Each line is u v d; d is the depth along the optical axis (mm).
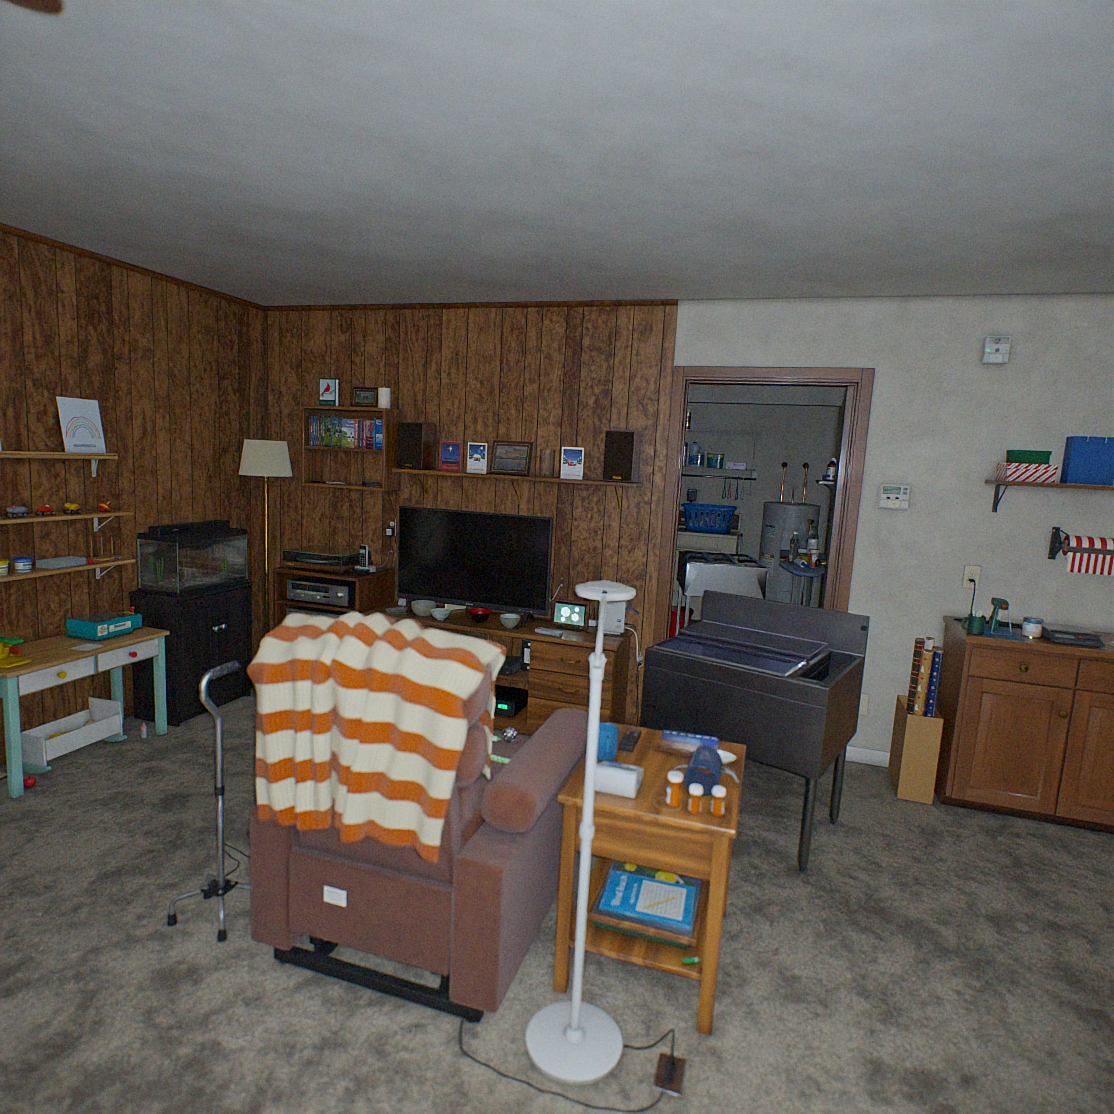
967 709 3211
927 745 3351
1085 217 2334
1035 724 3135
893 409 3569
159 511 3990
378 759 1753
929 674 3297
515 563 4009
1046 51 1445
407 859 1927
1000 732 3182
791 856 2858
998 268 2947
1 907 2309
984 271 3000
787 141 1903
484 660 1797
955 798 3359
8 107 1942
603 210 2504
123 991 1987
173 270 3745
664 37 1465
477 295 3963
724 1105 1730
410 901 1911
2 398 3135
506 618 3878
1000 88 1591
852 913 2508
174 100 1851
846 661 2937
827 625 3140
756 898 2568
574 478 3979
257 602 4827
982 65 1506
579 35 1474
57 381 3364
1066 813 3138
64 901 2354
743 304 3728
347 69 1654
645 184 2249
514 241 2923
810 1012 2041
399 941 1938
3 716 3267
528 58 1569
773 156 1999
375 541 4578
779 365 3709
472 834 2098
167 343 3938
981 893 2670
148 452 3885
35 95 1864
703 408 7137
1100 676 3036
